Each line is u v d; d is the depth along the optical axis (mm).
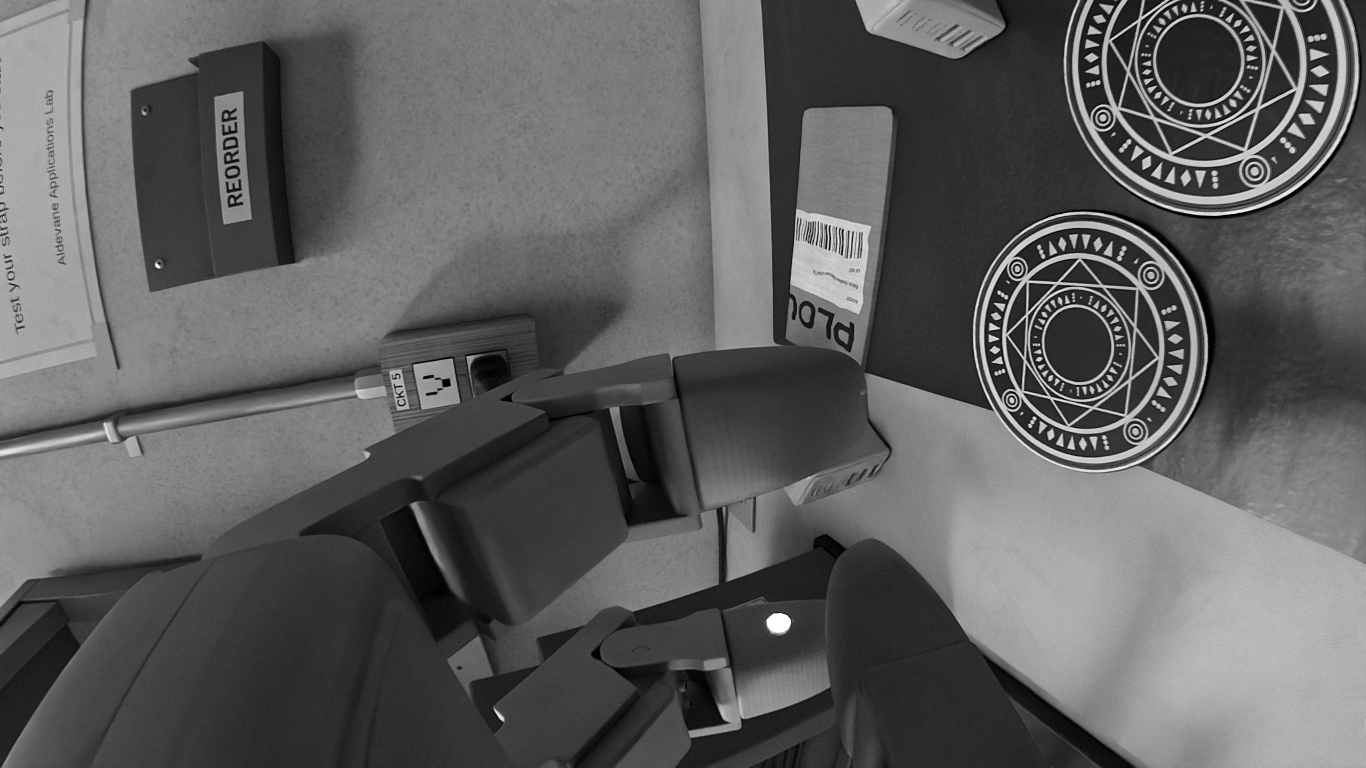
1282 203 81
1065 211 148
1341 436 71
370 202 328
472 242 367
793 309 329
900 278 243
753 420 72
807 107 281
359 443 367
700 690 104
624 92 380
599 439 67
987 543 210
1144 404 130
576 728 75
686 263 441
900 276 242
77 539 266
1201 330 108
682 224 430
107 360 260
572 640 97
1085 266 144
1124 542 145
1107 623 149
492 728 214
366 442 369
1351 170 59
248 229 266
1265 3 63
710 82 381
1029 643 186
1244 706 90
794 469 76
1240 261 97
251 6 248
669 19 376
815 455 76
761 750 189
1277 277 86
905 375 250
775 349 81
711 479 74
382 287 347
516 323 355
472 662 422
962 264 205
